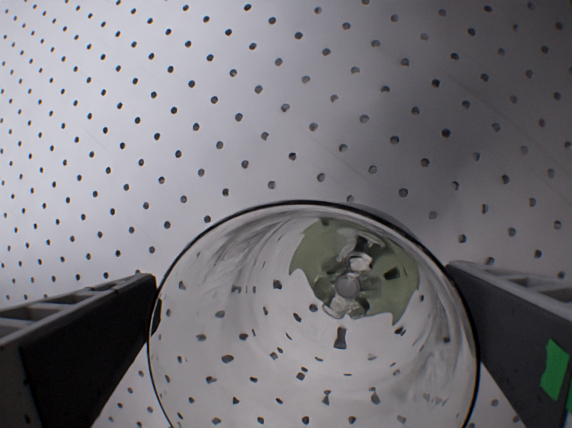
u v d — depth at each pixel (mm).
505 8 235
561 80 228
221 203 291
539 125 244
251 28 282
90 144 322
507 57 237
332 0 266
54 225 335
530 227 238
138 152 309
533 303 59
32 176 343
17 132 349
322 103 271
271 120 280
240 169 287
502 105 240
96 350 69
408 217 259
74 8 328
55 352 55
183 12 297
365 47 262
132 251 312
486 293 76
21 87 348
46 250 339
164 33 301
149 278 101
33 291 347
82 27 325
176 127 299
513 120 239
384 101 260
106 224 319
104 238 319
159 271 306
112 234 317
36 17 344
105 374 71
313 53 271
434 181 254
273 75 279
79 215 326
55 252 336
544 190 235
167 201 303
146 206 313
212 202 293
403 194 271
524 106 236
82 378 62
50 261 338
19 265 352
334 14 267
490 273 87
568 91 227
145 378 314
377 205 264
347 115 267
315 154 273
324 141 271
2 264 362
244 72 284
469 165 248
